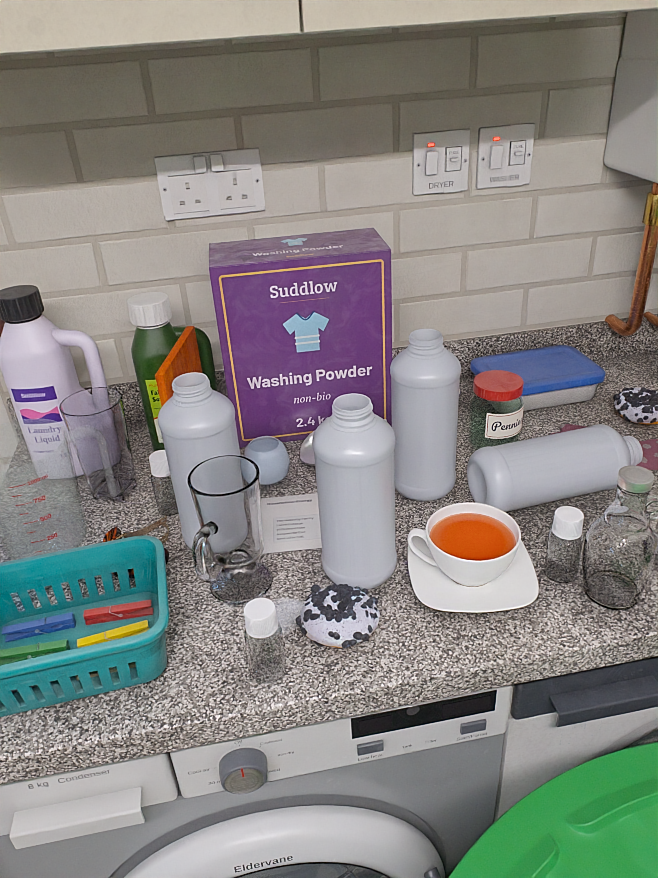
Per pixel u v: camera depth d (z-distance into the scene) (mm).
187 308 1067
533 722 828
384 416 1059
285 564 818
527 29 953
